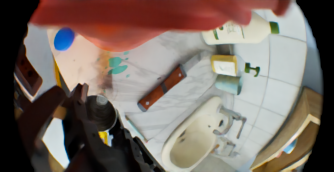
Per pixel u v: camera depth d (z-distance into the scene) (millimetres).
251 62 233
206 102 328
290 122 112
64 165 184
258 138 323
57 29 59
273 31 78
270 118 230
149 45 179
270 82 192
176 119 275
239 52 255
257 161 275
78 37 98
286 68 114
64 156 197
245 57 245
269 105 223
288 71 110
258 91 255
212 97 346
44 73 126
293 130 74
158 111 233
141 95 199
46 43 97
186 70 235
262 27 94
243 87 316
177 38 207
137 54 171
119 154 52
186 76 231
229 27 162
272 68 166
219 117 436
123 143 74
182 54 227
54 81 168
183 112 285
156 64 199
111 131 92
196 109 314
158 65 202
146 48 177
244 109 360
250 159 441
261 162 209
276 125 201
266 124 257
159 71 207
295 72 83
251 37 131
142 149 92
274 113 205
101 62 138
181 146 584
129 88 181
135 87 187
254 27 109
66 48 84
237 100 378
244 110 362
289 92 123
